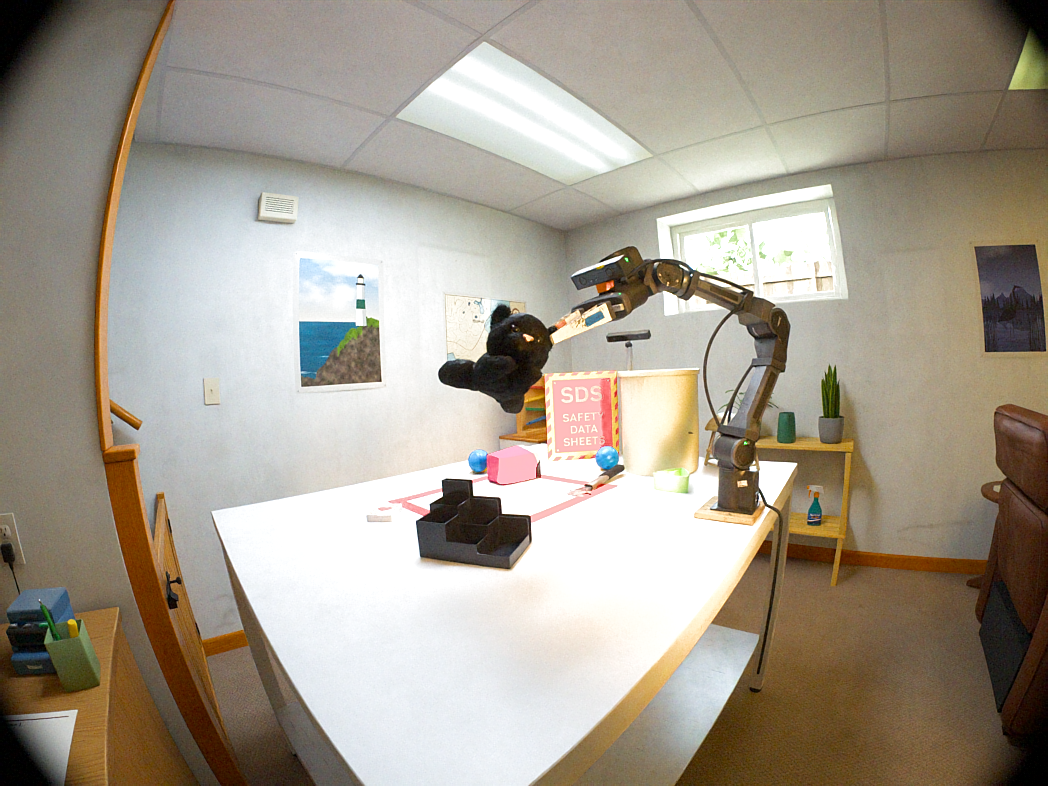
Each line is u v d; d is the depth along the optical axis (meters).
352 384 2.002
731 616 1.712
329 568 0.647
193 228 1.390
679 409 1.166
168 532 1.257
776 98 1.332
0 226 0.381
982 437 1.400
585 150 1.938
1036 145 0.905
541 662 0.411
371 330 2.080
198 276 1.429
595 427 1.497
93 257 0.574
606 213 2.862
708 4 0.888
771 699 1.117
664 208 2.648
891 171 1.609
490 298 2.683
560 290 3.210
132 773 0.284
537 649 0.436
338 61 1.093
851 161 1.728
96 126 0.516
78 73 0.435
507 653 0.430
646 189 2.426
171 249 1.326
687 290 0.766
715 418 0.855
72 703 0.279
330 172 1.858
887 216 1.679
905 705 0.840
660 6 0.929
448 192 2.372
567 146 1.895
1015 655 0.585
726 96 1.382
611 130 1.736
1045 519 0.576
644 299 0.757
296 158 1.689
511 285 2.824
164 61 0.786
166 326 1.338
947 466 1.547
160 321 1.316
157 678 0.619
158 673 0.624
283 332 1.739
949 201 1.404
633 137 1.791
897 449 1.758
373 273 2.077
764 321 0.780
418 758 0.268
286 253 1.729
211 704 0.854
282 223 1.701
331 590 0.569
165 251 1.307
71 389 0.554
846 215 1.846
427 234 2.321
